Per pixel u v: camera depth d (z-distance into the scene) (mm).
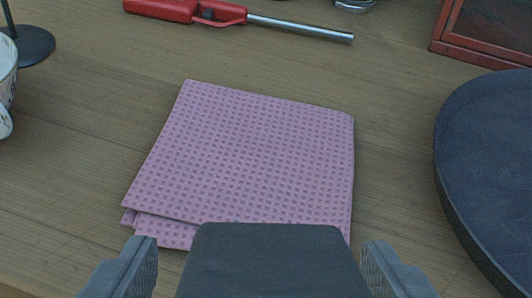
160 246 314
